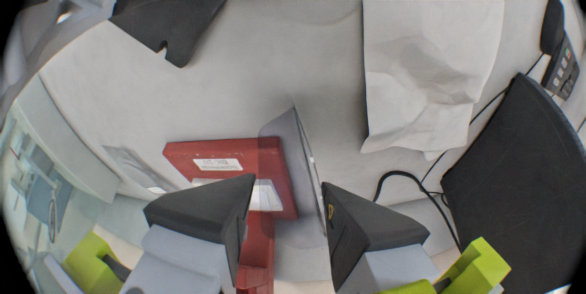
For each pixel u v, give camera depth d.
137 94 0.135
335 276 0.053
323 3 0.095
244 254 0.267
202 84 0.138
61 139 0.126
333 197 0.077
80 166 0.177
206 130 0.181
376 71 0.124
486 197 0.164
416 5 0.072
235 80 0.138
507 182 0.125
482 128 0.186
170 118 0.165
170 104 0.150
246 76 0.136
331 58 0.126
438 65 0.094
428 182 0.310
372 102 0.140
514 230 0.090
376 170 0.252
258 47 0.118
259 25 0.105
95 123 0.158
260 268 0.214
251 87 0.144
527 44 0.068
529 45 0.067
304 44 0.117
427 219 0.344
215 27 0.102
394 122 0.147
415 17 0.078
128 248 0.306
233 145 0.182
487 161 0.171
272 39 0.114
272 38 0.113
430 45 0.087
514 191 0.109
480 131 0.191
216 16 0.096
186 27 0.090
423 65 0.102
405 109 0.139
